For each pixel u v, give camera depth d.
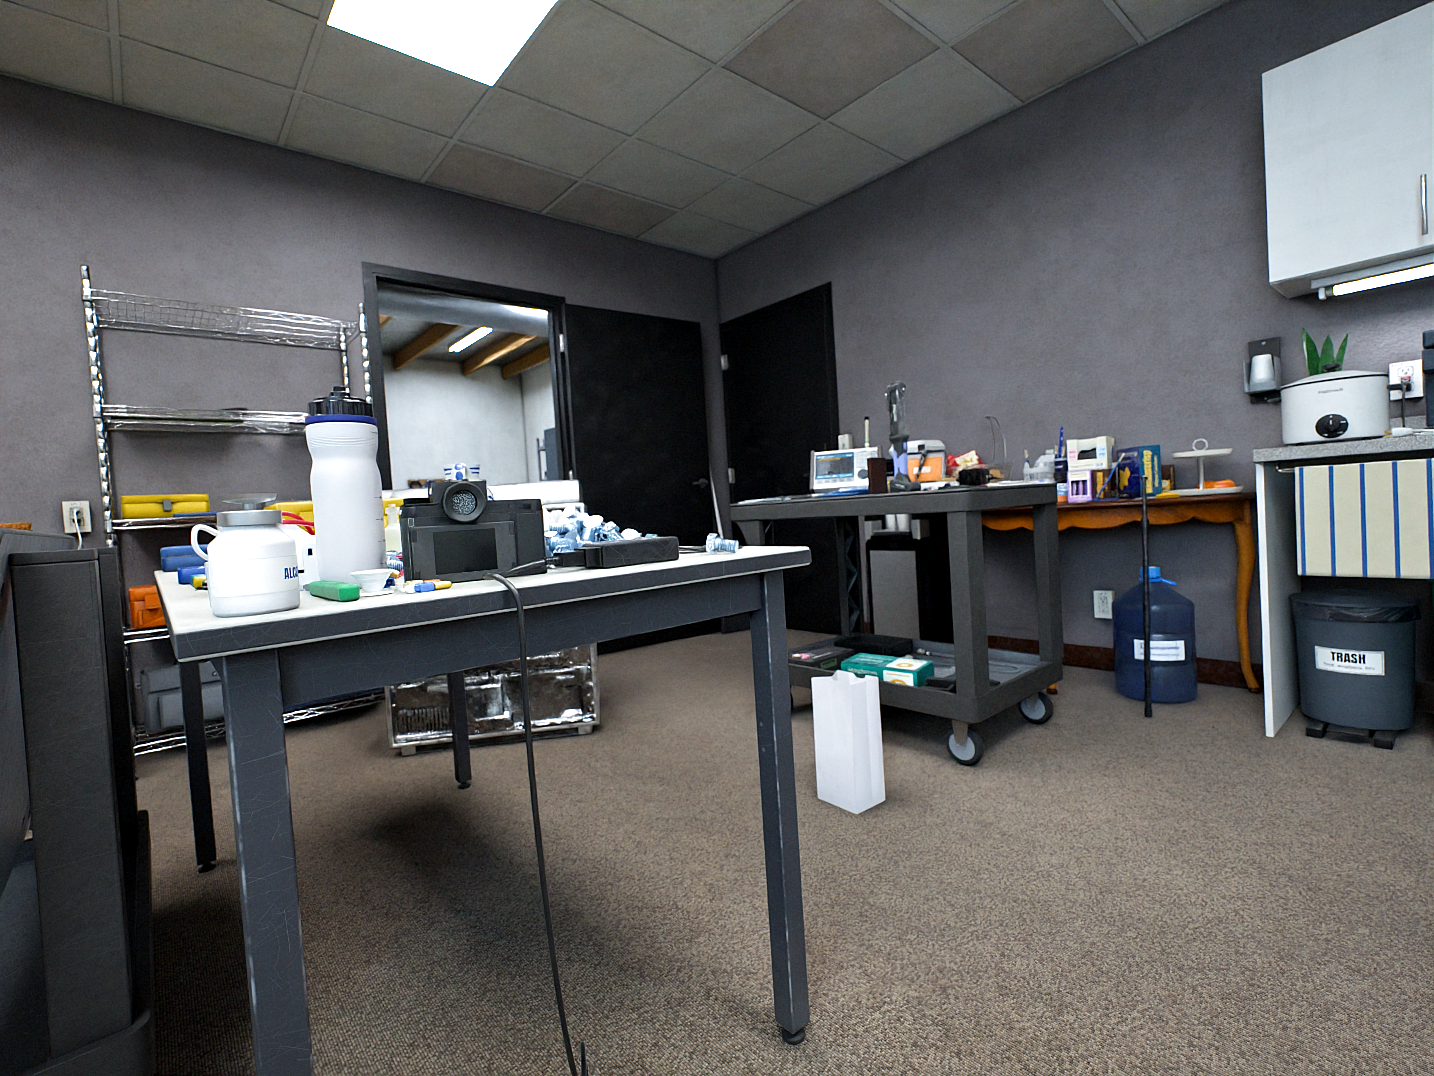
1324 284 2.154
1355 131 2.012
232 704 0.565
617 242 4.152
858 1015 1.065
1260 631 2.522
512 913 1.402
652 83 2.727
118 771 1.409
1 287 2.421
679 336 4.290
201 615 0.595
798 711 2.640
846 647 2.730
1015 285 3.123
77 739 0.798
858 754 1.749
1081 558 2.986
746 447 4.567
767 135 3.163
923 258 3.470
